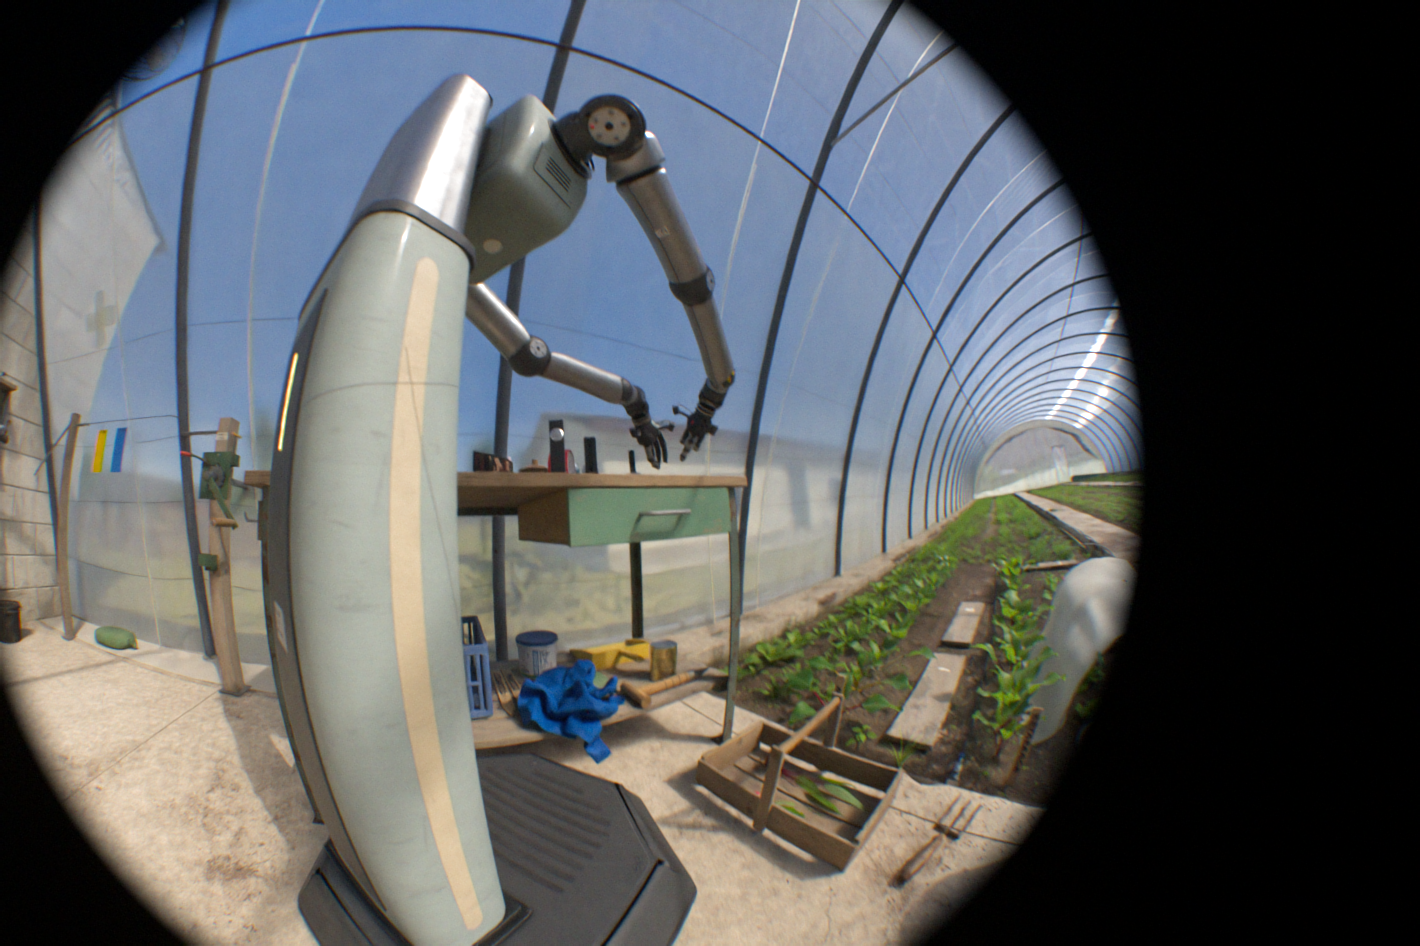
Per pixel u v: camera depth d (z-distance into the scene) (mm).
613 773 684
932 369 2512
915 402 2748
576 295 1351
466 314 671
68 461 517
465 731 190
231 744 511
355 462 162
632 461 1309
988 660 501
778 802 416
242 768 442
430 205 227
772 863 277
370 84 599
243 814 300
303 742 172
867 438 2532
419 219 200
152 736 336
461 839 155
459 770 174
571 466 957
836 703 487
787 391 1908
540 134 330
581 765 732
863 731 629
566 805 356
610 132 336
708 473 1855
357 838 120
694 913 223
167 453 929
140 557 867
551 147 352
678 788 582
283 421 212
